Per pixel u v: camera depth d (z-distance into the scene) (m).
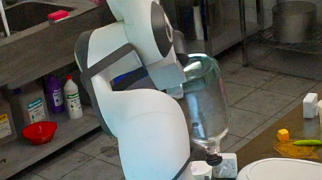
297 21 4.460
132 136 0.998
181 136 1.005
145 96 1.051
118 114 1.059
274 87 4.382
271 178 1.882
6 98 4.259
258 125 3.931
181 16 4.870
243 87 4.438
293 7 4.571
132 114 1.028
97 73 1.172
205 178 0.994
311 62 4.678
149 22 1.205
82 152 3.879
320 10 4.762
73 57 3.783
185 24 4.872
